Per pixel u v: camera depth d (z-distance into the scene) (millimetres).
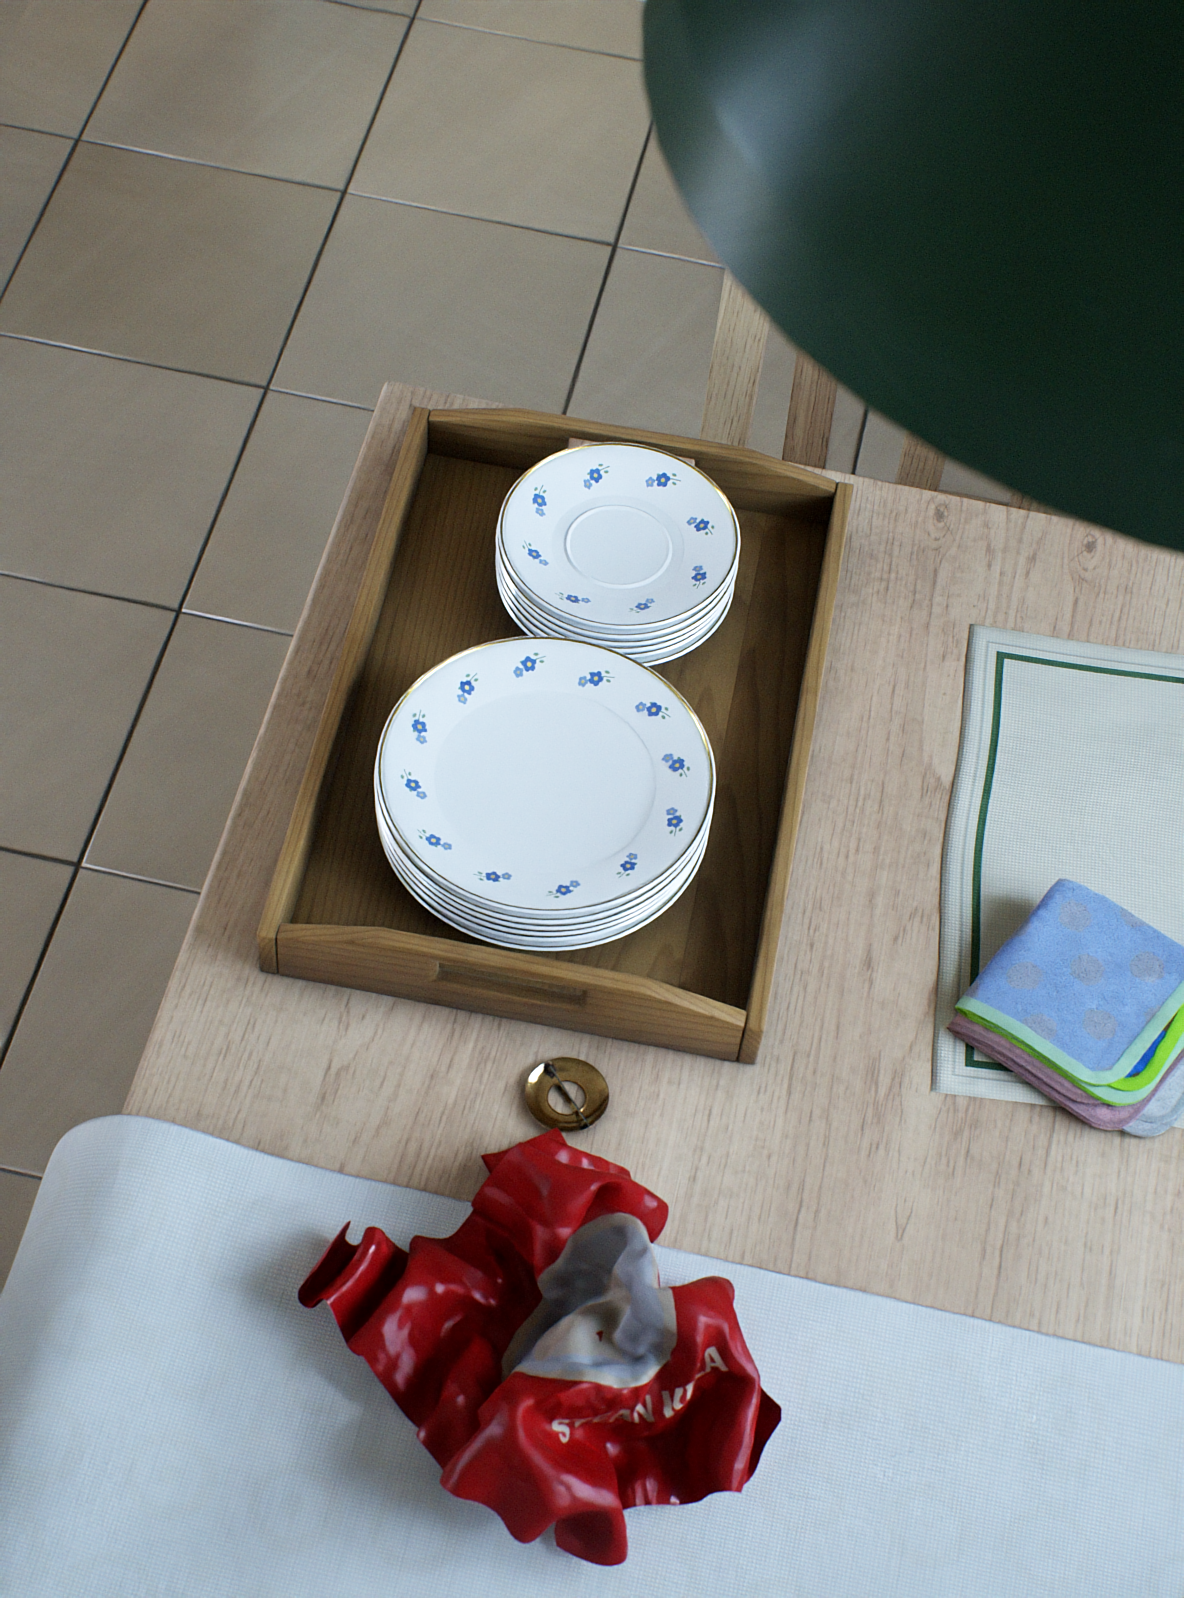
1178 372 566
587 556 1584
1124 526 586
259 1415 1320
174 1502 1291
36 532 2604
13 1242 2178
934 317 585
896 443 2737
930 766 1574
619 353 2787
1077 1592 1293
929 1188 1416
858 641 1625
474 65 3030
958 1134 1435
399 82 3007
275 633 2554
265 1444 1312
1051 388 576
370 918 1481
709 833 1527
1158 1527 1314
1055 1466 1329
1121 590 1660
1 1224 2186
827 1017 1472
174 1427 1311
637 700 1516
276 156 2926
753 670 1596
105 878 2382
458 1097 1431
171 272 2816
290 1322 1349
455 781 1486
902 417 601
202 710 2494
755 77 615
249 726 2487
